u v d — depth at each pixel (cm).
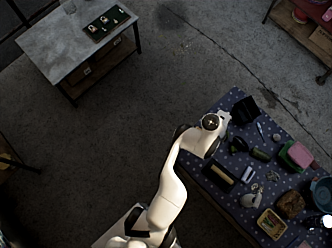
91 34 216.6
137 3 296.1
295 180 165.6
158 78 268.6
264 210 160.1
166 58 275.4
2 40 231.3
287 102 263.4
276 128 175.6
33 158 243.1
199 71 271.6
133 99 261.7
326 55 262.7
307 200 161.9
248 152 170.7
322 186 161.9
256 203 137.9
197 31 285.8
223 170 166.2
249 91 266.0
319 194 162.1
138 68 271.5
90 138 249.7
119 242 121.9
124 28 220.2
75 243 222.2
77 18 223.0
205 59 275.8
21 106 258.1
